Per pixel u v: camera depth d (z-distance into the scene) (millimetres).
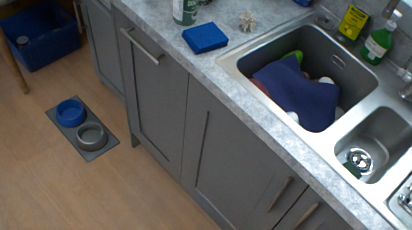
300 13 1038
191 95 1008
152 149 1573
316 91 998
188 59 872
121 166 1729
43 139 1712
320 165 811
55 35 1771
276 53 1039
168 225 1651
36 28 1925
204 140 1142
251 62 972
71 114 1789
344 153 995
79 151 1716
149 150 1614
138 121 1481
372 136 1038
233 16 974
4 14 1753
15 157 1646
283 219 1066
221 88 852
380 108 940
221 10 976
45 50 1806
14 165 1629
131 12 924
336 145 871
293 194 938
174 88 1063
